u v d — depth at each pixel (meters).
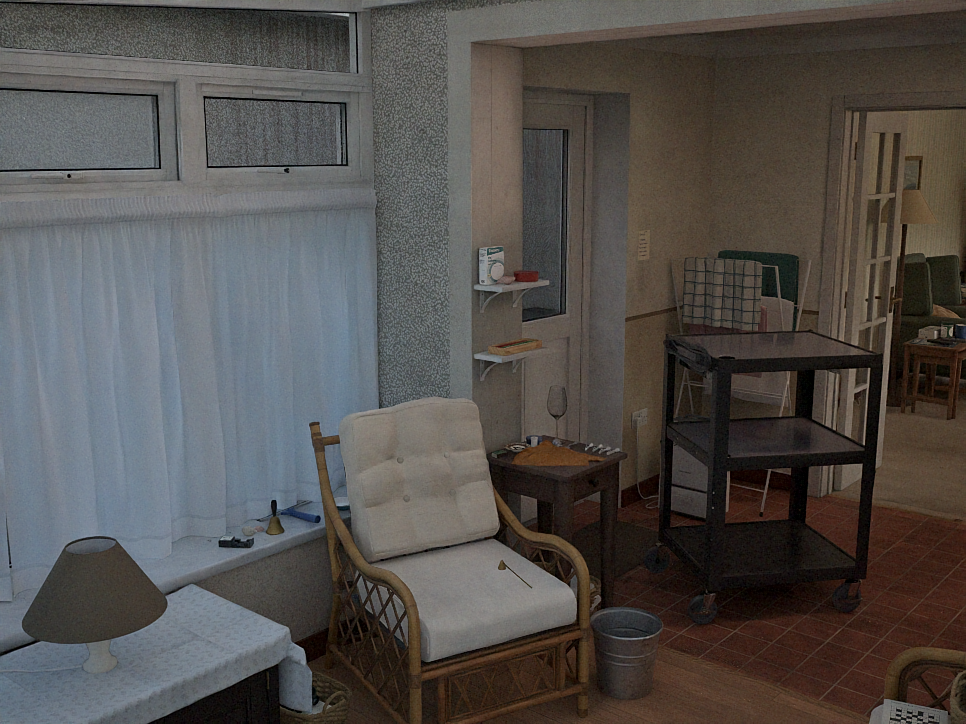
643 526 5.134
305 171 3.825
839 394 5.820
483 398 3.957
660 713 3.425
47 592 2.639
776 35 5.248
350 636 3.719
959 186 9.057
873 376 3.966
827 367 3.929
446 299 3.918
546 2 3.417
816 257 5.372
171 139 3.396
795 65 5.293
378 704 3.486
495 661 3.194
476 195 3.778
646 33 3.404
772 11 2.925
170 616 3.067
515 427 4.133
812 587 4.410
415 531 3.532
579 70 4.657
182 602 3.162
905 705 2.644
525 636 3.266
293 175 3.785
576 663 3.402
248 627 2.990
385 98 3.968
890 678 2.719
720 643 3.911
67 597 2.607
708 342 4.238
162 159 3.391
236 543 3.493
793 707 3.460
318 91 3.824
